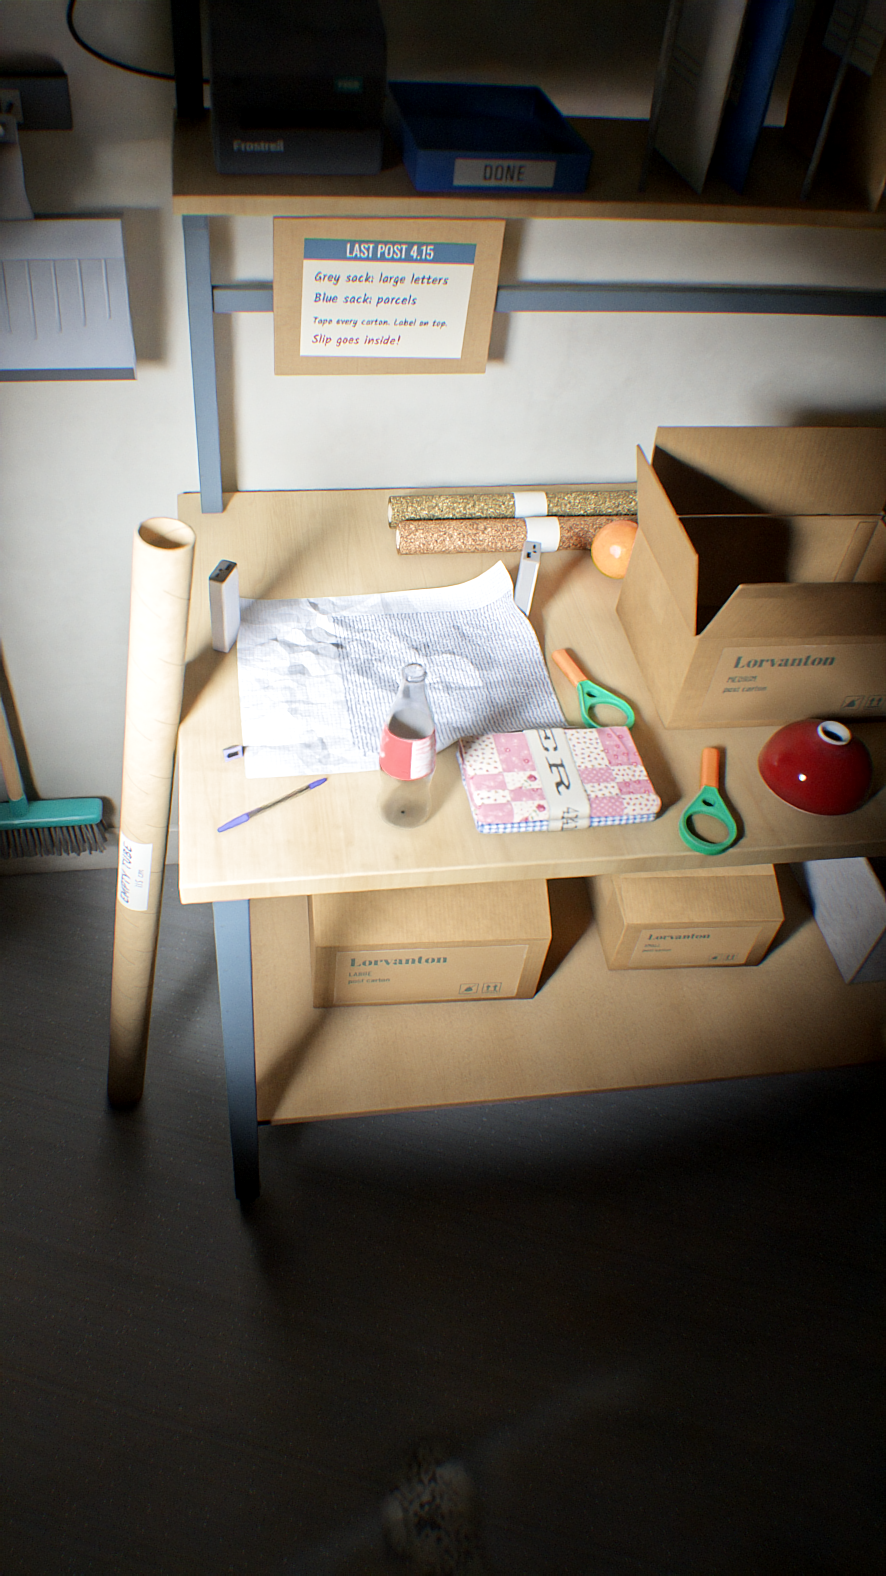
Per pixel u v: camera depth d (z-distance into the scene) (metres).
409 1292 1.690
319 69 1.024
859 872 1.807
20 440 1.544
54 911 2.143
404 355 1.440
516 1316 1.673
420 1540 1.460
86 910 2.148
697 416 1.649
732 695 1.283
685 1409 1.589
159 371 1.497
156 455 1.587
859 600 1.151
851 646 1.246
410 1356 1.626
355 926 1.661
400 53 1.250
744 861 1.208
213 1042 1.966
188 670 1.345
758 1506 1.506
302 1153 1.835
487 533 1.511
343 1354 1.623
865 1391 1.614
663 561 1.277
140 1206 1.760
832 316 1.555
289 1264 1.710
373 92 1.042
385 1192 1.796
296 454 1.613
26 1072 1.909
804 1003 1.832
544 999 1.811
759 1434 1.568
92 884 2.192
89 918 2.136
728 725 1.321
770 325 1.555
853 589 1.127
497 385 1.573
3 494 1.602
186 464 1.603
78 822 1.995
